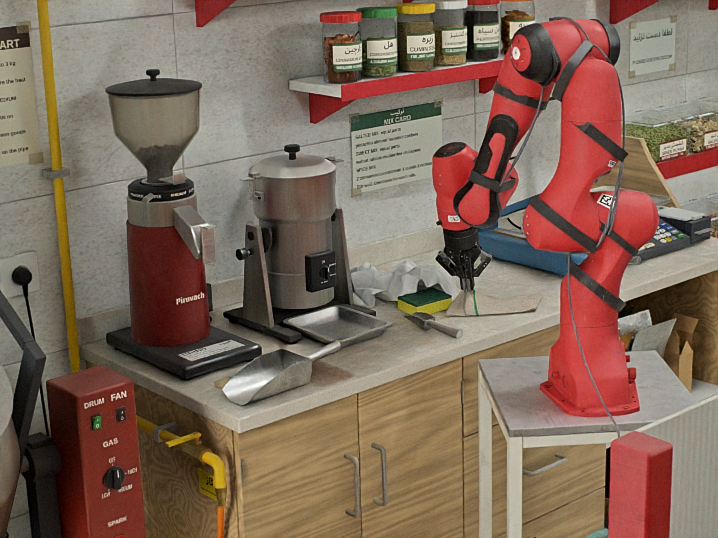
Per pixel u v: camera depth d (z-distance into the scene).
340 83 3.061
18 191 2.752
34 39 2.711
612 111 2.495
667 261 3.380
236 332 2.955
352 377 2.673
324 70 3.208
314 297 2.935
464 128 3.548
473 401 2.928
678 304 3.683
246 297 2.949
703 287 3.609
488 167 2.738
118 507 2.386
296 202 2.856
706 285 3.600
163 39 2.905
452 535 2.968
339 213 3.008
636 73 3.962
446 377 2.858
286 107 3.156
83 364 2.932
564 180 2.533
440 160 2.861
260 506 2.589
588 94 2.483
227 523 2.611
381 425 2.760
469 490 2.976
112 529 2.387
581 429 2.504
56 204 2.777
